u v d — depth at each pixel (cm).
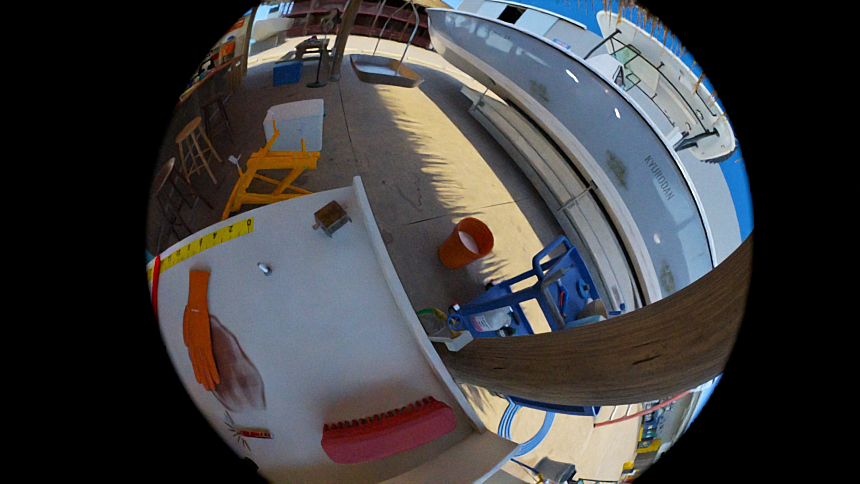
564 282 75.1
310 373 17.0
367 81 47.5
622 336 16.1
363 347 23.2
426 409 18.8
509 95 226.6
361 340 23.6
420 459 15.0
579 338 23.7
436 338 70.9
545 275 66.4
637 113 85.1
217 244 14.8
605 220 188.4
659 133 73.2
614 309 219.2
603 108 115.2
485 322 98.8
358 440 11.2
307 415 12.5
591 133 140.7
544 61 136.9
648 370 9.0
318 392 15.9
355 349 22.5
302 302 21.7
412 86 58.6
